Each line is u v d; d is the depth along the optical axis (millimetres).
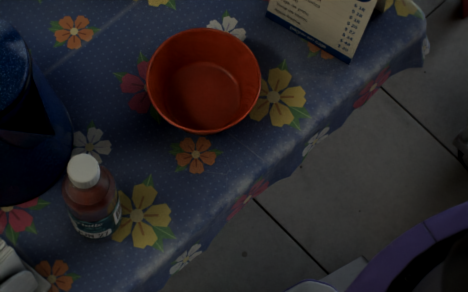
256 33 1092
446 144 1866
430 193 1830
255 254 1778
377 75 1097
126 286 989
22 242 1001
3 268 890
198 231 1015
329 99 1068
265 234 1792
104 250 1001
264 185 1076
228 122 1046
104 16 1093
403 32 1099
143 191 1024
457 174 1845
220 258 1774
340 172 1839
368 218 1809
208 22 1095
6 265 892
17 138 895
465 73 1919
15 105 871
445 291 438
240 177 1033
